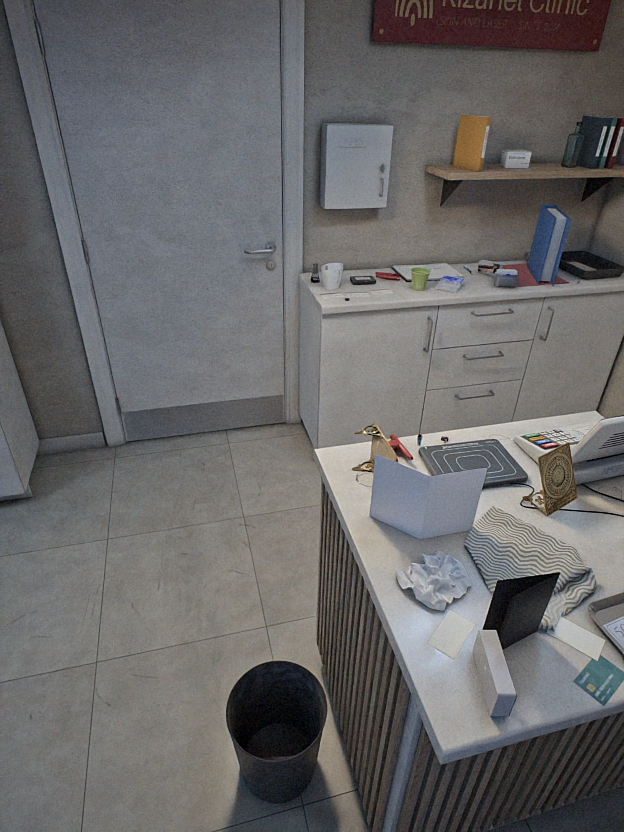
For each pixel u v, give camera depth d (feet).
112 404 9.173
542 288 8.465
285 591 7.038
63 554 7.465
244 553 7.567
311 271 8.866
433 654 3.098
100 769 5.211
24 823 4.826
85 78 6.732
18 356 8.376
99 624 6.552
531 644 3.169
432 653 3.103
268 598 6.938
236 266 8.488
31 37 6.369
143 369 9.013
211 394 9.602
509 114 8.330
